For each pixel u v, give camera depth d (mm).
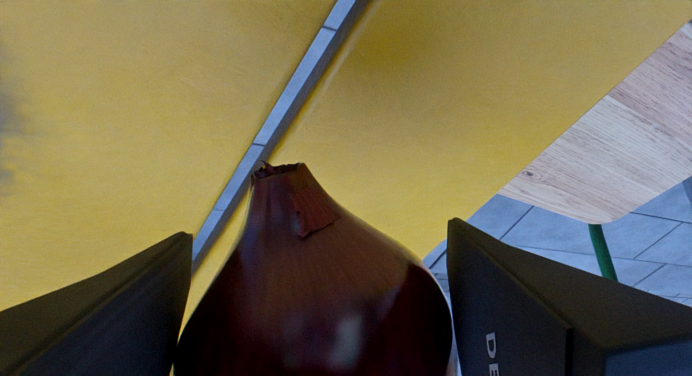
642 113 631
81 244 184
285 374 94
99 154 154
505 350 94
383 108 161
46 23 120
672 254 2137
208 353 97
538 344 82
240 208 187
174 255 101
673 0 150
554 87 169
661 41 162
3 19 118
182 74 138
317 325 99
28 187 158
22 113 138
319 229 111
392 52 146
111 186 165
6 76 129
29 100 135
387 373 102
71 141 148
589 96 175
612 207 792
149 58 132
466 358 115
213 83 142
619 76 171
